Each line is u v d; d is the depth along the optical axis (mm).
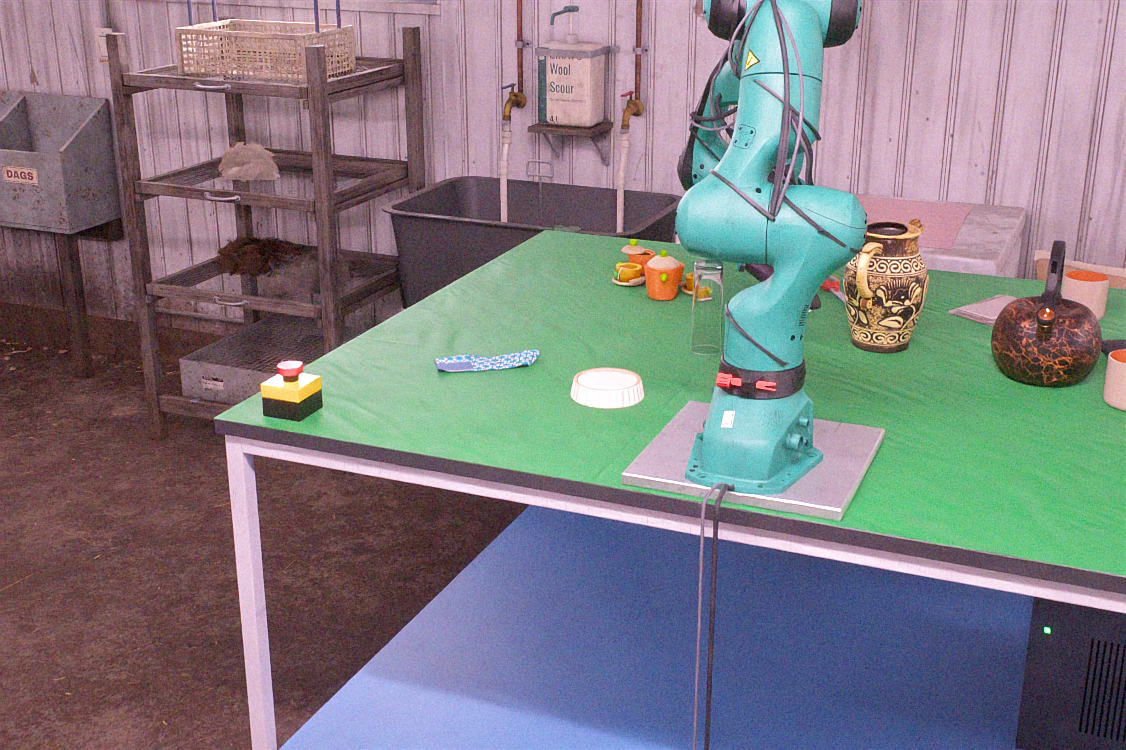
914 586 3037
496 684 2672
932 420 2175
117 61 3983
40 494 4017
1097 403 2244
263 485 4073
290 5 4387
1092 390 2299
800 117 1808
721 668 2726
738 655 2771
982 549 1766
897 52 3712
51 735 2911
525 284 2878
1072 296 2632
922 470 1996
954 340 2540
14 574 3566
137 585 3510
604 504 1968
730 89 2163
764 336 1904
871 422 2167
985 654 2777
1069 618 2368
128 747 2870
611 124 4072
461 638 2830
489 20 4146
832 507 1840
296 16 4402
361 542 3730
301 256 4222
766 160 1865
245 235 4646
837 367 2404
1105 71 3524
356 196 4086
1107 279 2642
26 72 4902
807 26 1859
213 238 4810
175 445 4353
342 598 3446
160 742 2886
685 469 1955
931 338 2551
